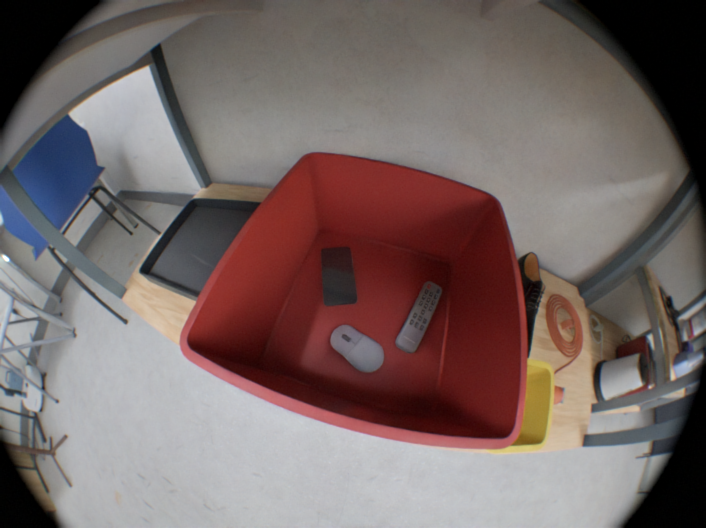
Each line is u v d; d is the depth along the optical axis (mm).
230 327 276
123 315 626
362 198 430
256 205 547
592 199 262
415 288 467
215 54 271
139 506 249
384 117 378
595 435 194
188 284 451
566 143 218
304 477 418
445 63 225
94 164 336
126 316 625
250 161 598
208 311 225
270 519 338
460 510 331
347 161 364
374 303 449
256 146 540
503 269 264
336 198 450
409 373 377
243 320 307
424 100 312
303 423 495
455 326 382
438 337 410
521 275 410
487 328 270
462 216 381
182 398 502
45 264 495
